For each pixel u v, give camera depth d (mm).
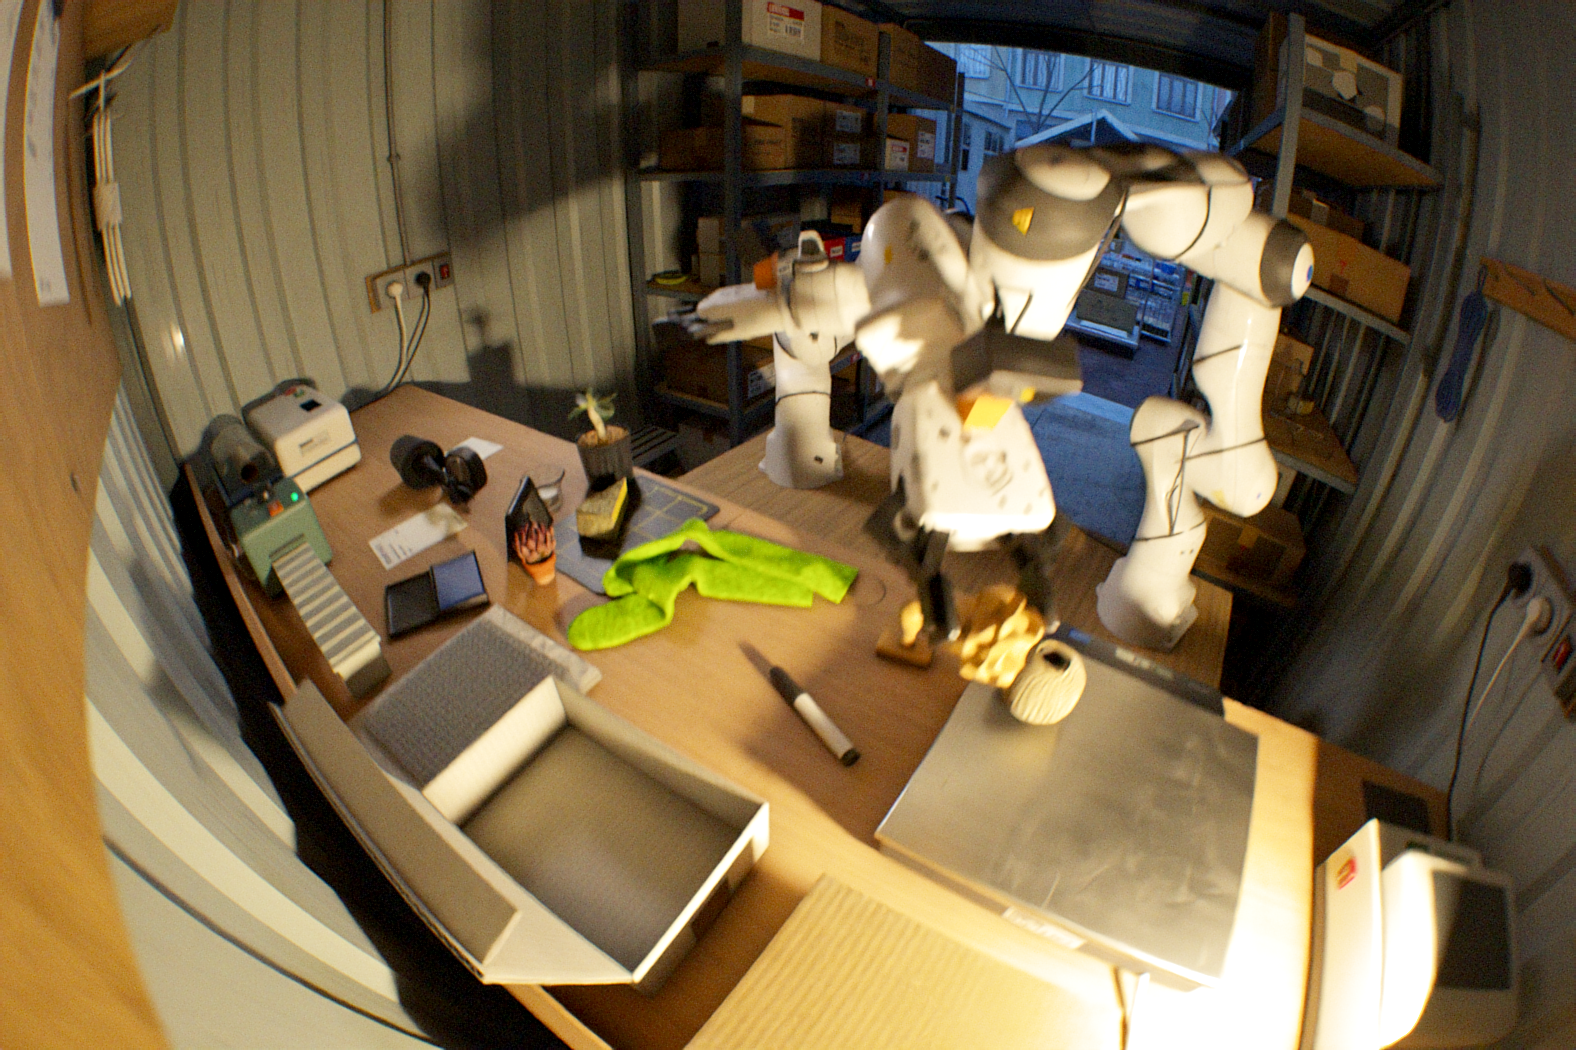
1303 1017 291
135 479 501
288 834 384
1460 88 396
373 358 1293
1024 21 2311
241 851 216
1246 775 456
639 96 1639
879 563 799
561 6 1219
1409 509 845
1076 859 412
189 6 381
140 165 520
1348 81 669
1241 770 461
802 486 1269
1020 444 393
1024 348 314
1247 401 650
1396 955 219
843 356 2529
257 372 1017
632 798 513
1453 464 664
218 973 103
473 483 925
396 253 1236
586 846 471
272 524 654
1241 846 398
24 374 112
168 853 148
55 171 151
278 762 538
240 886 196
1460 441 641
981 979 324
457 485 875
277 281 979
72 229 248
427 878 221
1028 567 393
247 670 799
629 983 364
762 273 663
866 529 377
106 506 292
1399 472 922
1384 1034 180
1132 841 419
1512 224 375
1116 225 357
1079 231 337
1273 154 1277
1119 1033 331
